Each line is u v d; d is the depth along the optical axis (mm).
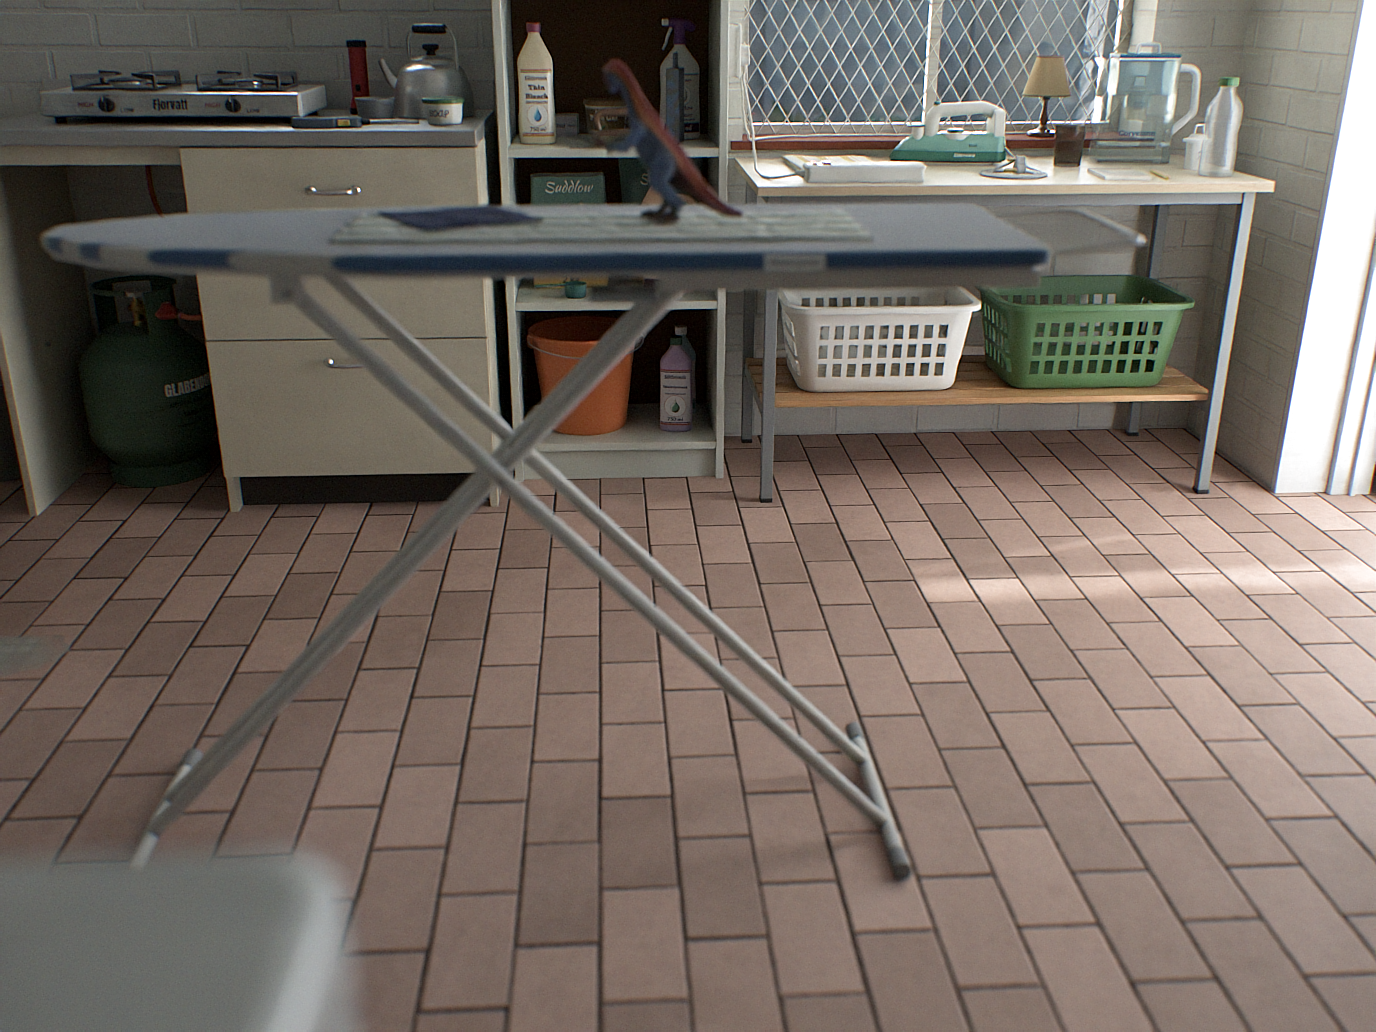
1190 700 2324
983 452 3578
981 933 1746
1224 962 1697
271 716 1857
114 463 3406
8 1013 411
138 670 2417
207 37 3245
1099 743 2189
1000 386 3291
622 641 2528
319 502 3204
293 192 2872
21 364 3058
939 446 3625
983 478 3386
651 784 2071
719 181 3105
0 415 3268
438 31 3075
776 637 2545
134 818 1985
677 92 3097
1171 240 3583
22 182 3086
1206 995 1641
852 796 1913
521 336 3393
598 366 1701
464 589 2747
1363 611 2662
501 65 2981
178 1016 410
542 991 1643
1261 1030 1587
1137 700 2323
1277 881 1852
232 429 3057
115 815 1992
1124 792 2056
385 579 1877
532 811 2002
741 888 1832
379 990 1644
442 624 2594
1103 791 2058
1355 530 3063
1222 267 3543
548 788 2060
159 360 3196
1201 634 2564
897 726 2238
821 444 3638
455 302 2982
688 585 2768
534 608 2663
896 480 3370
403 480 3196
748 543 2981
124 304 3469
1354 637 2554
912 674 2409
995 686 2368
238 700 2315
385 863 1883
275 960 434
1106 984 1658
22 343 3065
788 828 1963
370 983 1656
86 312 3443
